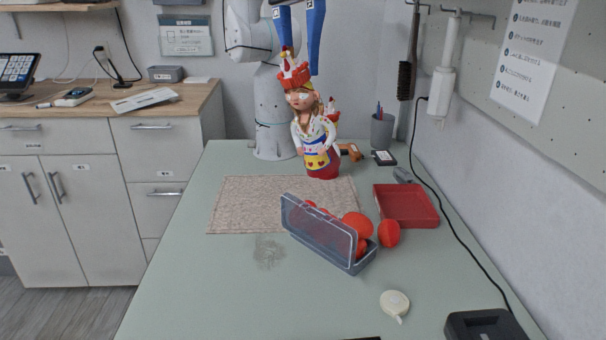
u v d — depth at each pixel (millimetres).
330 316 615
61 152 1313
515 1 615
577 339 531
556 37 522
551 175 584
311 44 566
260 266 719
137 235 1516
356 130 1861
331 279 691
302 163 1128
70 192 1396
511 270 695
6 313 1566
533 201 629
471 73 775
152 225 1496
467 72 793
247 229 819
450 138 955
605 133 444
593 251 502
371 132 1227
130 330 581
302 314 617
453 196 942
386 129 1191
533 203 629
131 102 1288
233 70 1673
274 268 715
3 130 1212
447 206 925
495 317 574
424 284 683
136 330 582
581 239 524
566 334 553
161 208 1458
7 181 1355
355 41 1645
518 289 674
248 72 1682
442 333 587
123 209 1449
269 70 1034
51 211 1432
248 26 940
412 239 803
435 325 601
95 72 1636
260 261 731
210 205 910
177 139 1318
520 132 613
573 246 539
